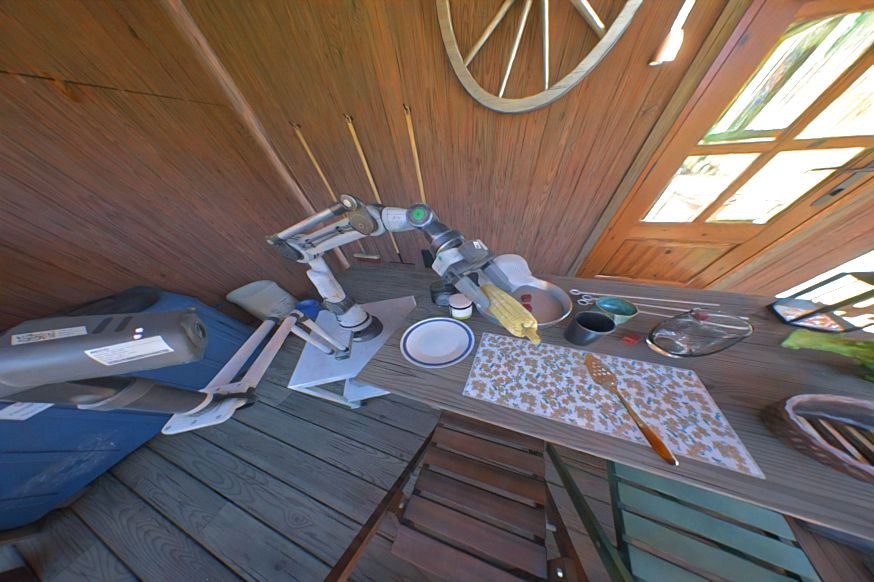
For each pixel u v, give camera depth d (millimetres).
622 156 1006
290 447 891
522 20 744
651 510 426
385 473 799
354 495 750
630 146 969
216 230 1314
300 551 647
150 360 141
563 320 542
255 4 933
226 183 1301
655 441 306
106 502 771
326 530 682
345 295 624
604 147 997
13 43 721
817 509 245
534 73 869
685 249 1264
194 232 1229
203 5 984
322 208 1861
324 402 1053
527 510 435
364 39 927
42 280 866
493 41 831
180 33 1018
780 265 1201
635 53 762
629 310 505
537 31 783
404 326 556
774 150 850
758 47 680
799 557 369
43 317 887
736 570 361
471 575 371
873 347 347
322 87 1118
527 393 381
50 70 783
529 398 373
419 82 993
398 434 911
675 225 1171
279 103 1244
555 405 360
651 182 1044
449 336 508
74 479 755
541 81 882
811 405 316
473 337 484
